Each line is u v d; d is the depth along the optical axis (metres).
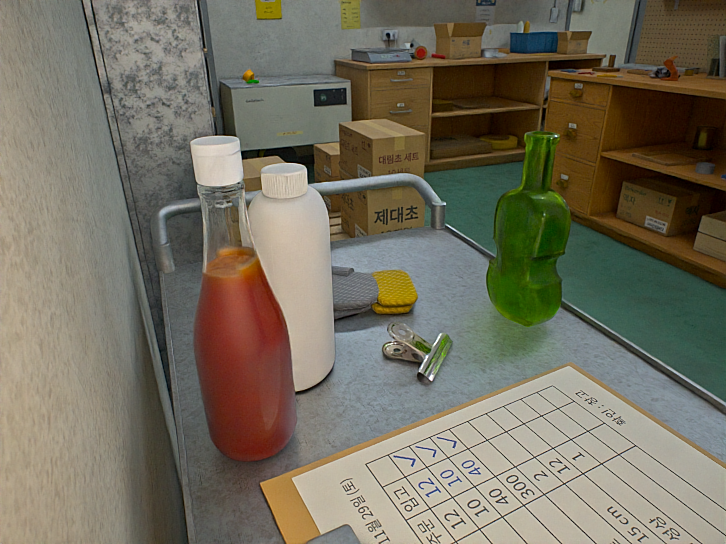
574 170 3.189
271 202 0.420
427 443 0.417
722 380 1.861
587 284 2.538
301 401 0.471
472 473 0.389
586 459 0.400
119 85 0.778
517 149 4.735
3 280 0.188
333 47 4.399
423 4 4.531
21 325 0.198
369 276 0.652
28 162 0.256
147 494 0.456
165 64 0.789
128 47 0.763
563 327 0.577
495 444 0.415
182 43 0.787
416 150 2.377
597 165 3.015
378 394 0.478
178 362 0.528
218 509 0.368
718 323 2.203
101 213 0.503
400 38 4.576
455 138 4.799
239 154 0.332
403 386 0.488
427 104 4.122
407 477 0.387
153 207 0.867
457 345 0.548
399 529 0.347
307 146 4.660
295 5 4.162
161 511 0.535
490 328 0.577
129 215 0.859
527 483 0.380
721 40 2.635
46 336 0.230
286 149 4.182
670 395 0.471
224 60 4.133
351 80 4.175
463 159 4.446
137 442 0.454
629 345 0.534
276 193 0.425
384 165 2.346
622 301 2.383
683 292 2.452
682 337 2.111
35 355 0.209
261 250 0.420
